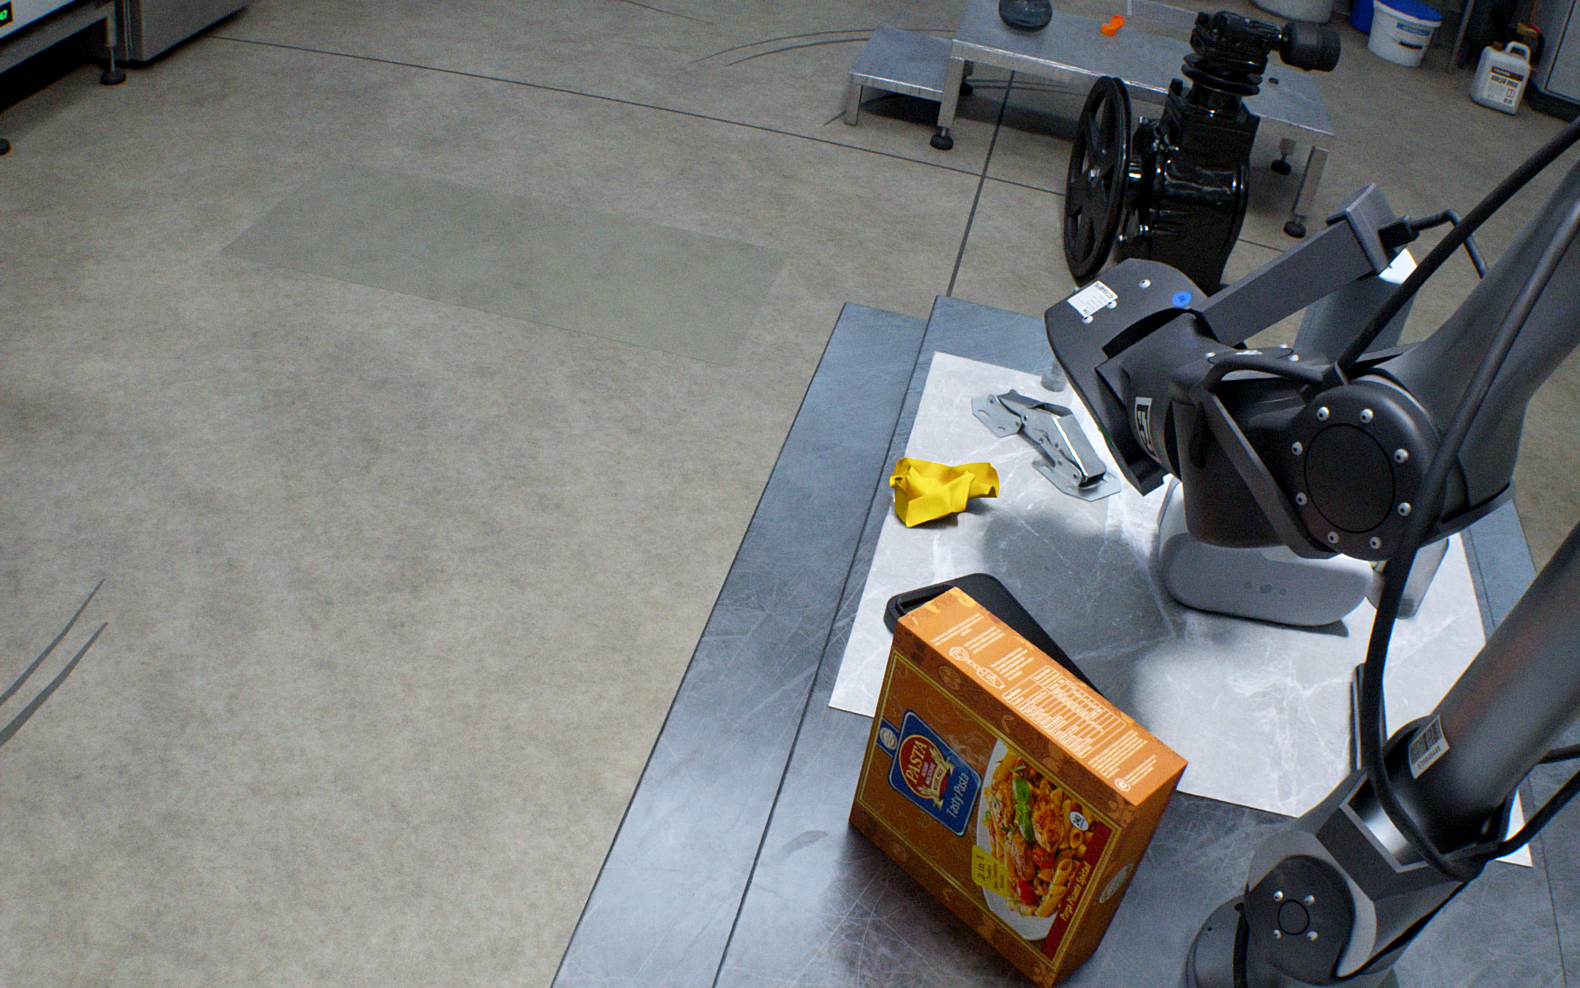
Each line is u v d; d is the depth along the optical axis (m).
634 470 2.294
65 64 3.478
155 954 1.444
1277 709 0.750
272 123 3.247
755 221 3.081
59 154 3.017
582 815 1.711
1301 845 0.507
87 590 1.893
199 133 3.167
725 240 2.988
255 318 2.527
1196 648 0.784
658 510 2.218
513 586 2.032
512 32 3.920
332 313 2.571
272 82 3.461
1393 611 0.343
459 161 3.165
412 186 3.035
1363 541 0.470
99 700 1.733
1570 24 4.702
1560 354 0.415
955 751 0.578
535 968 1.521
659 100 3.599
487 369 2.479
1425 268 0.431
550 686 1.882
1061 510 0.876
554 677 1.896
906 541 0.831
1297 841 0.509
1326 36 2.721
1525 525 2.515
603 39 3.944
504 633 1.951
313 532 2.067
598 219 2.999
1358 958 0.493
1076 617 0.794
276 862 1.579
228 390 2.332
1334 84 4.665
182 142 3.119
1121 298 0.715
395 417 2.329
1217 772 0.706
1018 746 0.547
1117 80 2.888
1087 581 0.822
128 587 1.912
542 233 2.918
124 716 1.719
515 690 1.867
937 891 0.621
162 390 2.308
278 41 3.712
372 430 2.292
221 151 3.096
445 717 1.809
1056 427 0.904
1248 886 0.540
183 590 1.925
